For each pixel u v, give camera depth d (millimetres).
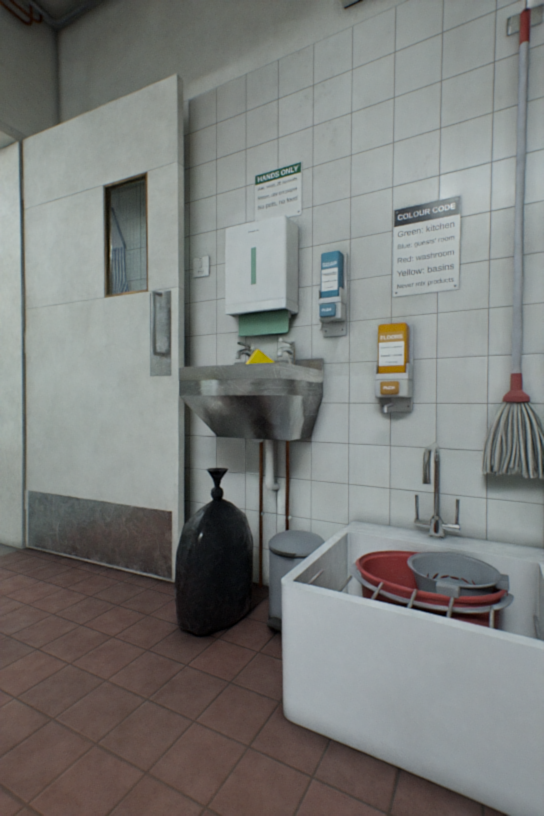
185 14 1857
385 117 1447
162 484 1722
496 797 776
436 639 817
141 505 1774
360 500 1500
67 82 2239
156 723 974
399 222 1422
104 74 2105
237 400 1341
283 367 1264
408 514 1421
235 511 1439
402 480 1429
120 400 1822
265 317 1620
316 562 1135
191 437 1869
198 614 1286
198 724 971
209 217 1808
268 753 893
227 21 1752
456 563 1170
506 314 1278
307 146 1586
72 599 1576
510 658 758
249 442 1723
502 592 1000
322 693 935
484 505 1311
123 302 1808
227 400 1360
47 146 2012
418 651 834
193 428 1863
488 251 1300
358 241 1495
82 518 1934
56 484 2014
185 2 1856
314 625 940
